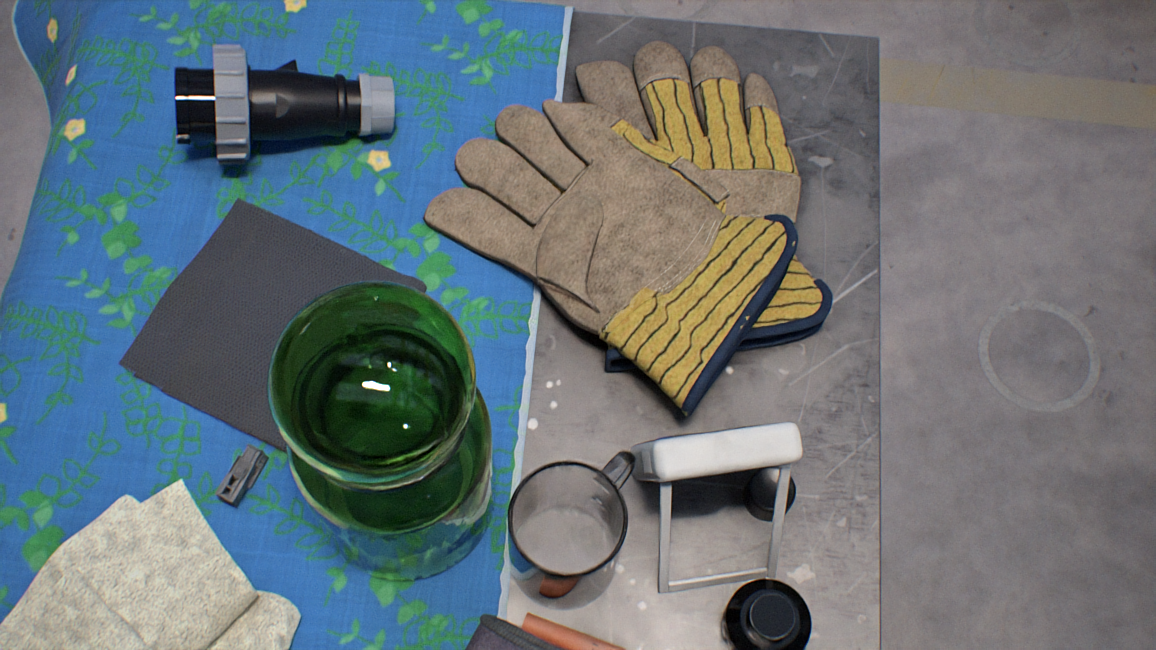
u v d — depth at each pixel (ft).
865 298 2.922
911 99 5.957
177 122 2.847
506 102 3.101
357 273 2.902
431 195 3.002
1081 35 6.106
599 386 2.831
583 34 3.188
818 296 2.850
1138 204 5.762
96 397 2.796
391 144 3.053
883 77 6.001
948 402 5.387
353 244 2.950
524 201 2.920
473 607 2.636
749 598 2.565
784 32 3.198
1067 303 5.570
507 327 2.868
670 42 3.182
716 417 2.807
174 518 2.684
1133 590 5.093
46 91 3.430
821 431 2.798
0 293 5.517
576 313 2.779
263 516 2.703
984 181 5.796
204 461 2.747
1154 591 5.093
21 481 2.709
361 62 3.135
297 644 2.600
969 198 5.762
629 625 2.632
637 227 2.837
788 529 2.714
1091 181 5.804
